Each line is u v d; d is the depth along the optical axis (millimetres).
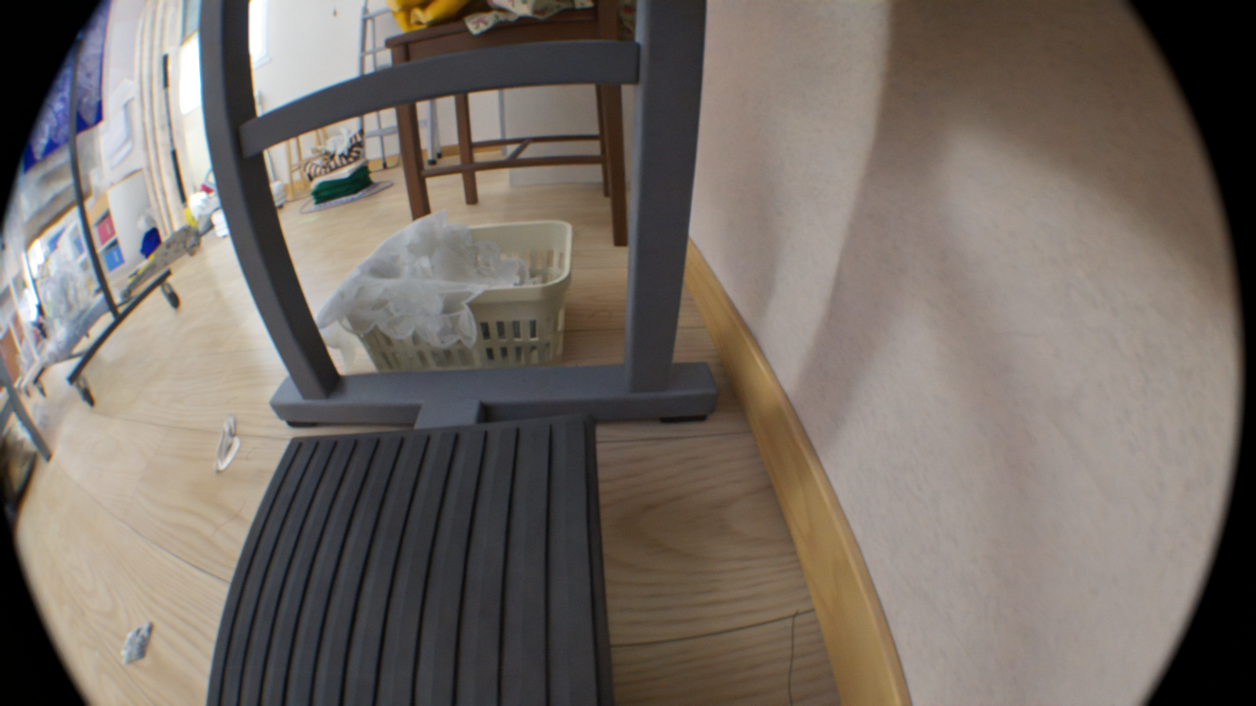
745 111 349
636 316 307
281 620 134
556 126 1052
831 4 166
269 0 875
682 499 322
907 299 173
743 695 191
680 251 274
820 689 185
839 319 243
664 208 252
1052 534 72
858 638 176
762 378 351
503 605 158
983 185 107
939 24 92
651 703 191
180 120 938
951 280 139
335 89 172
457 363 420
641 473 343
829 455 257
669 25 173
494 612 153
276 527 181
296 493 207
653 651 221
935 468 151
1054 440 80
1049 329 84
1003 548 97
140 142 802
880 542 189
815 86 220
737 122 374
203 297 656
